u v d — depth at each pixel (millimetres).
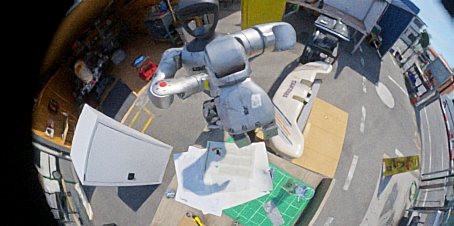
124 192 994
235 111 182
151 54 1945
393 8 1191
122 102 1489
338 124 1490
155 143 990
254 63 1793
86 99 1460
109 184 440
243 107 181
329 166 1297
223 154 514
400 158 1034
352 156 1346
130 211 903
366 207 1084
